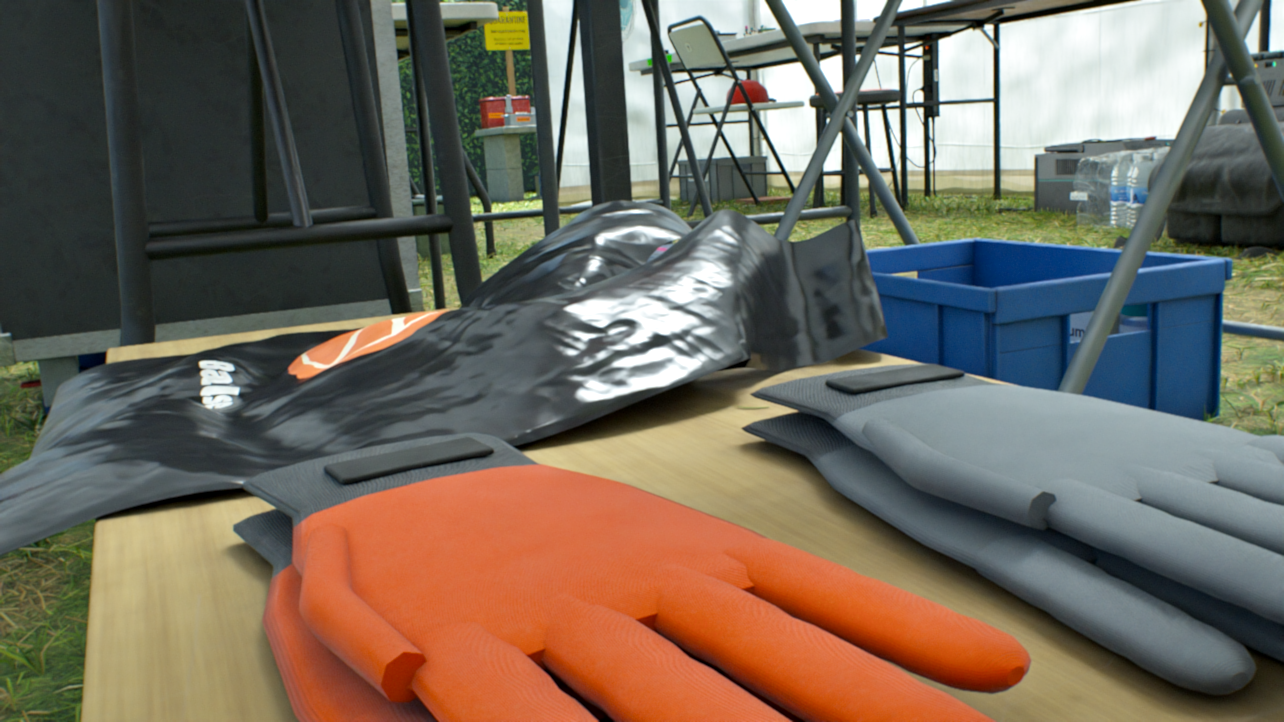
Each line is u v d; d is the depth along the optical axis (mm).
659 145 2293
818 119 4672
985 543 268
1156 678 216
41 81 1374
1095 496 254
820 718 174
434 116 1007
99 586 300
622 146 837
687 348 447
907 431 317
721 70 5913
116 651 258
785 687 182
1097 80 4244
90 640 266
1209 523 243
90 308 1432
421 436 407
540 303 457
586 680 188
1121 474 270
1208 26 3753
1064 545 260
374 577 237
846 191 1719
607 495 280
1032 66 4532
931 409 340
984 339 1056
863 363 523
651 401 473
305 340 611
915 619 198
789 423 389
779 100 6275
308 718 208
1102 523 242
